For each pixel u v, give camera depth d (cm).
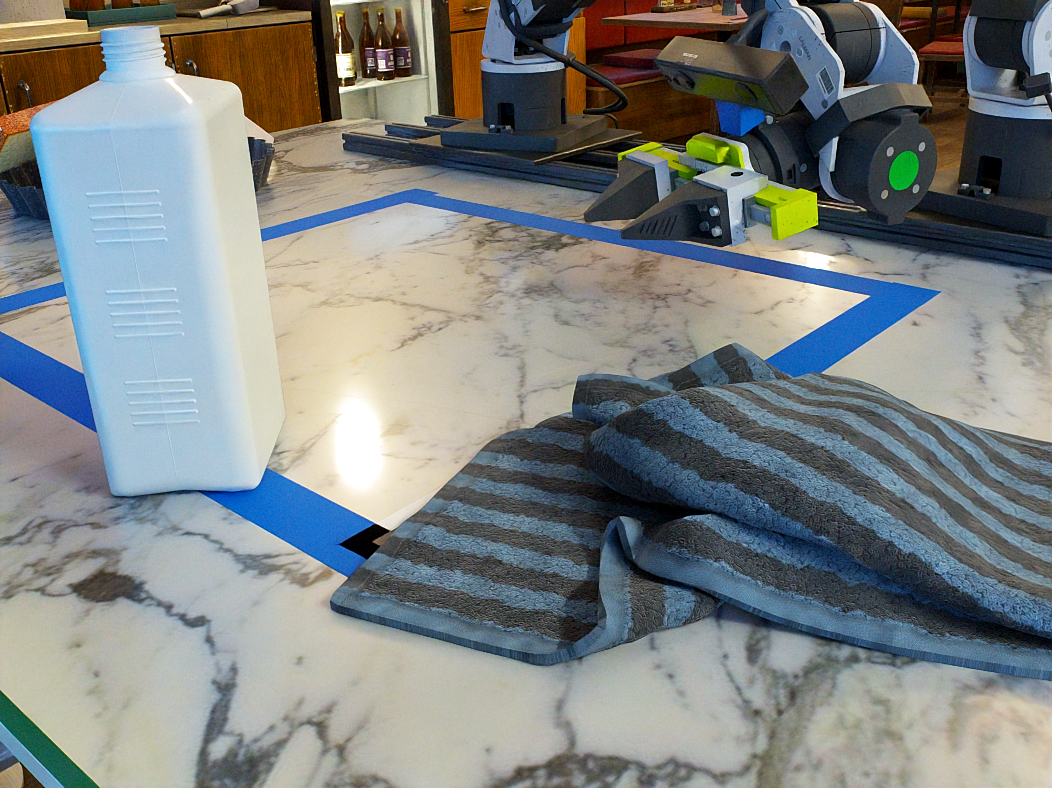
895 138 66.9
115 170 42.3
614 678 36.4
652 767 32.5
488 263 81.7
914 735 33.4
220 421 47.2
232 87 48.2
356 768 32.8
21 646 39.0
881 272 76.7
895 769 32.1
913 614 38.1
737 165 69.6
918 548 37.9
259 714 35.2
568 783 32.0
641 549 41.2
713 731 33.9
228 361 46.3
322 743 33.9
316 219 95.7
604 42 539.3
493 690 36.0
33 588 42.5
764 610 38.0
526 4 103.5
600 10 530.6
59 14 313.2
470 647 38.1
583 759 32.9
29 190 96.7
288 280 79.2
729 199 65.9
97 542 45.6
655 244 85.0
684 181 72.6
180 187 42.8
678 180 73.0
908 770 32.0
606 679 36.4
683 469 41.5
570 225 91.2
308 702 35.7
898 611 38.1
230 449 47.8
